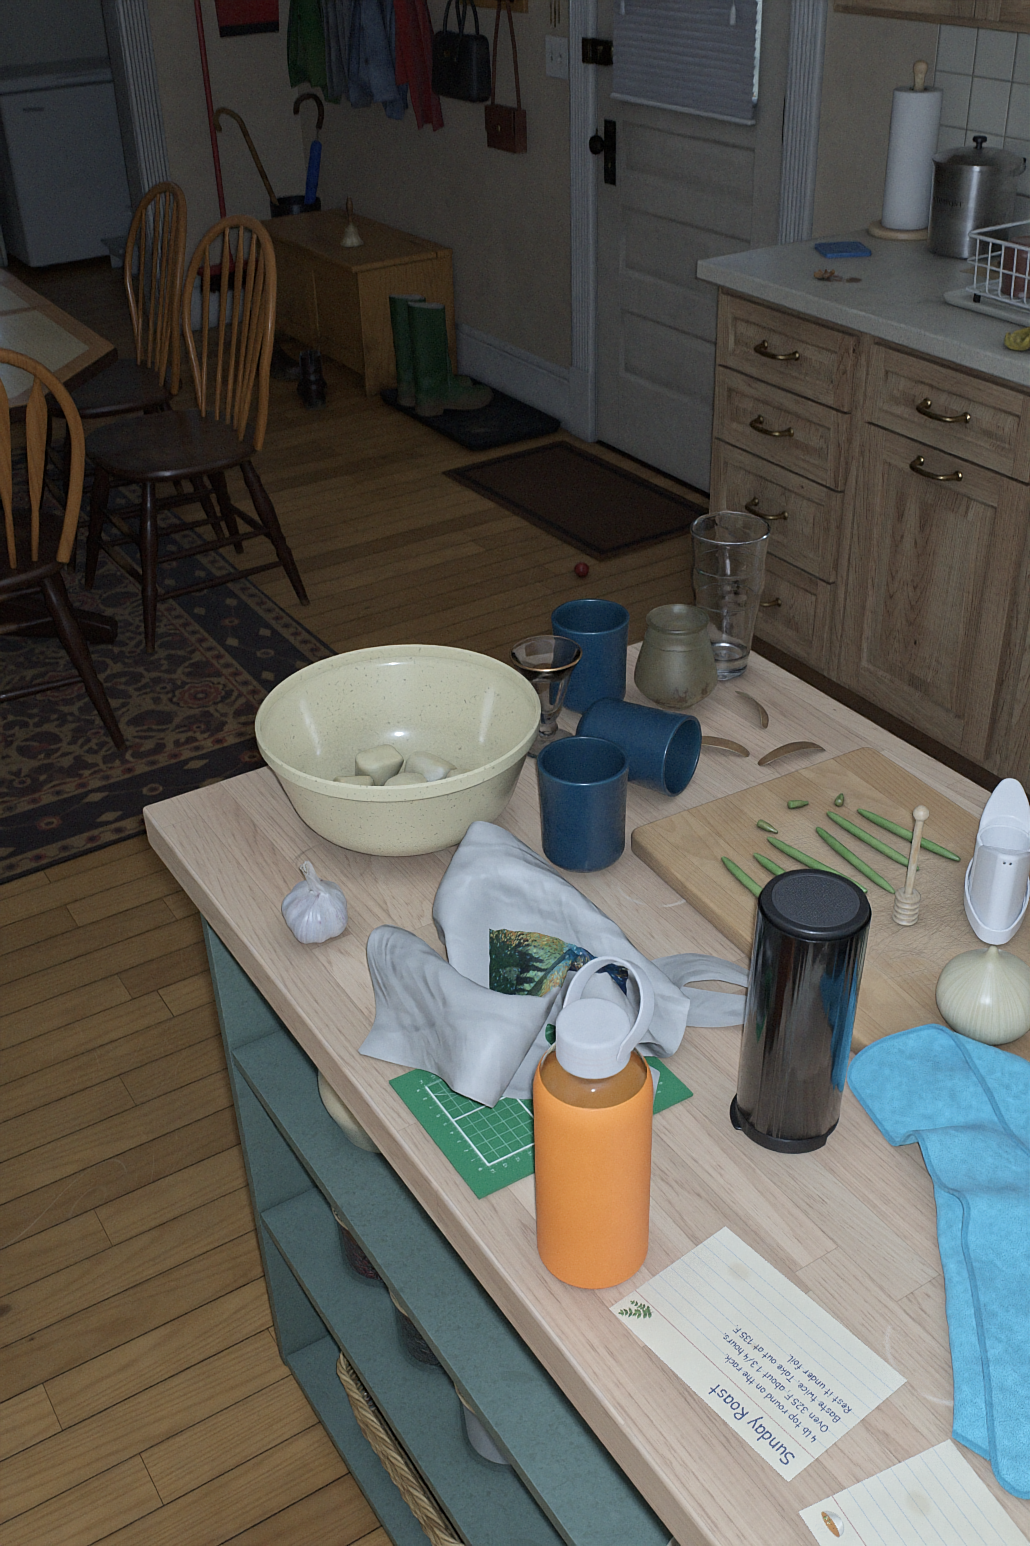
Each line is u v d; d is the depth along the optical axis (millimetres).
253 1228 2151
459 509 4380
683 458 4457
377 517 4348
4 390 2799
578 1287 946
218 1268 2092
